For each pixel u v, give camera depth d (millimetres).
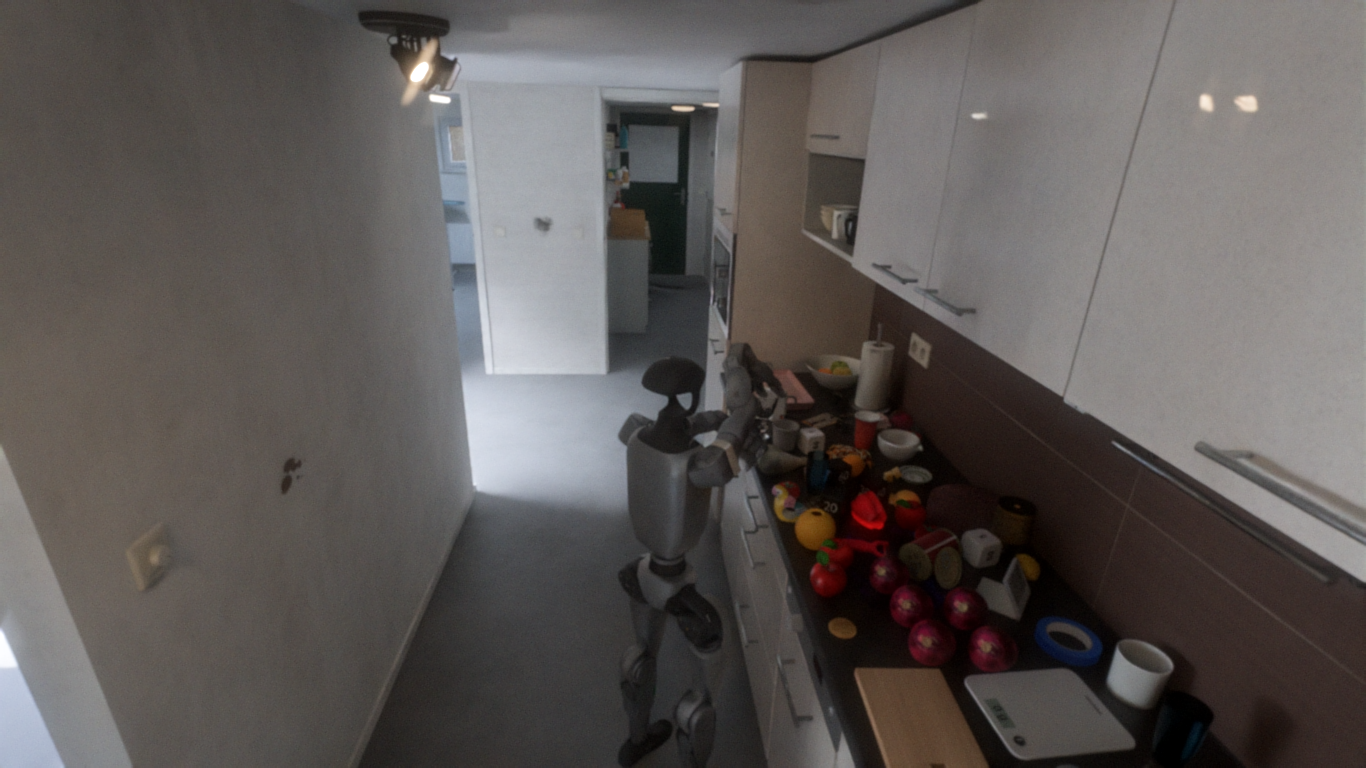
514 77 3819
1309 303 617
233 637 1362
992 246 1149
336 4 1609
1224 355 704
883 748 1051
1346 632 911
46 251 934
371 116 2080
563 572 2816
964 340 1931
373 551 2087
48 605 964
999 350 1127
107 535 1039
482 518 3182
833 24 1623
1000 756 1063
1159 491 1223
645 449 1491
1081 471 1435
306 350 1660
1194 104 742
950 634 1218
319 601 1730
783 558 1573
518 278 4781
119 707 1065
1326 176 603
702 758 1764
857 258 1834
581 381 4944
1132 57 833
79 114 991
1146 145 809
